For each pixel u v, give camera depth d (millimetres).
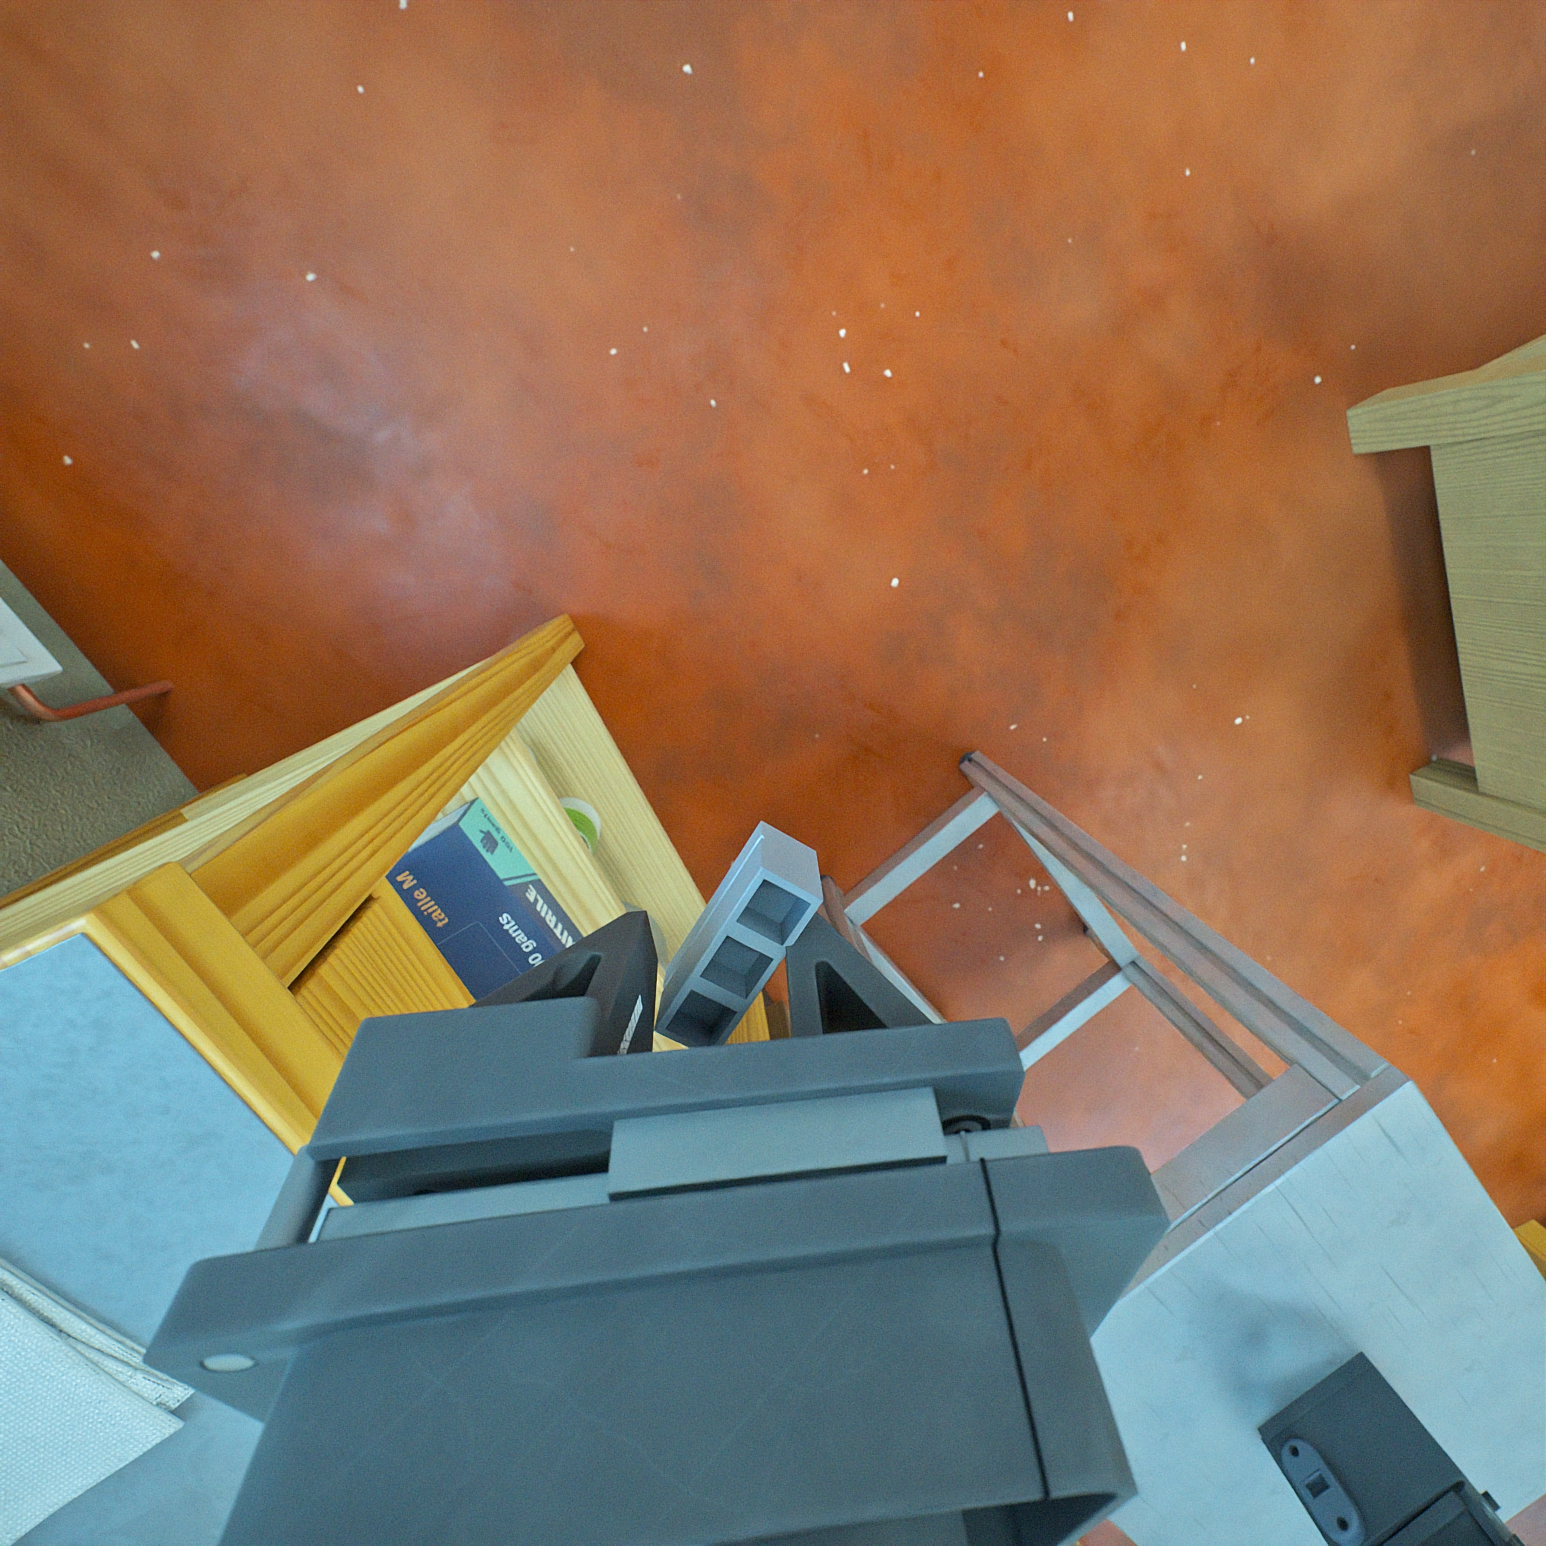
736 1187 86
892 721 1164
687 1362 73
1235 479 1145
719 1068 92
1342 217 1065
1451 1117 1618
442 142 876
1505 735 1158
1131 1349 502
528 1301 76
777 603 1084
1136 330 1060
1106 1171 82
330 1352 74
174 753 1009
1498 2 1023
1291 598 1217
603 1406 70
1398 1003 1504
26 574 929
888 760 1181
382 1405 71
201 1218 212
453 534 990
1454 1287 536
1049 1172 82
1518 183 1092
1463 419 995
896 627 1123
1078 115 975
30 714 861
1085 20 948
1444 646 1289
